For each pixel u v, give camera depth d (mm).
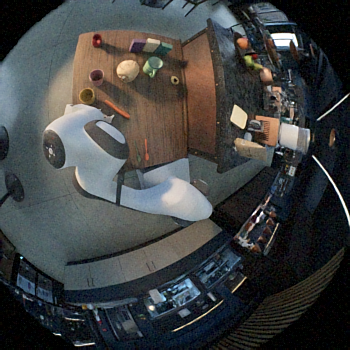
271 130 538
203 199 326
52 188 824
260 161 3716
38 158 650
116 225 1413
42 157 679
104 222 1302
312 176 2362
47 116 584
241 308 1057
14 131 347
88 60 307
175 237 1860
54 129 101
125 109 543
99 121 181
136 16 409
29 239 629
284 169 4893
